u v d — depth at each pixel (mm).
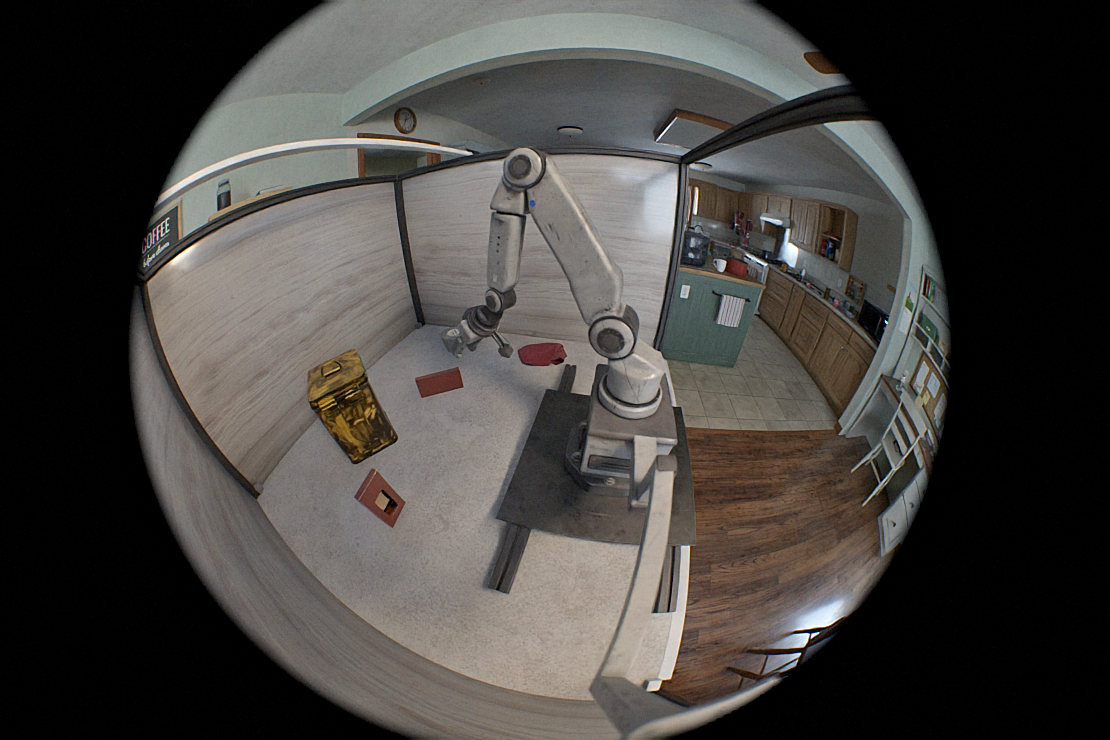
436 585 349
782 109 103
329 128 784
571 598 340
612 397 441
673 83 934
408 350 1117
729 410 1674
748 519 917
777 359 2210
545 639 260
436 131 1786
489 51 586
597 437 421
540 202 336
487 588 358
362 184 728
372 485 408
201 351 235
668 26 313
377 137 1190
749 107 804
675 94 1099
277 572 138
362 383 545
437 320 1300
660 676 133
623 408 421
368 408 578
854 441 973
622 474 466
